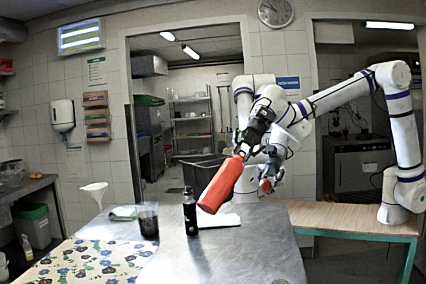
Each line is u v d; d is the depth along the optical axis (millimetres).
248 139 1161
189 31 4408
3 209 2157
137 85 7363
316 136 2461
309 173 2513
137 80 7375
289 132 1249
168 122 7767
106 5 2593
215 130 7606
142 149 5417
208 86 7487
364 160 3310
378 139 3286
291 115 1222
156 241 1293
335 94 1347
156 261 1112
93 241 1306
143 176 6545
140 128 5887
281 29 2389
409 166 1234
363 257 2409
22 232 2665
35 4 2339
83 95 2644
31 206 2867
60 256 1150
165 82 7641
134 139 2757
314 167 2499
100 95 2617
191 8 2482
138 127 5890
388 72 1176
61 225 2906
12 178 2343
